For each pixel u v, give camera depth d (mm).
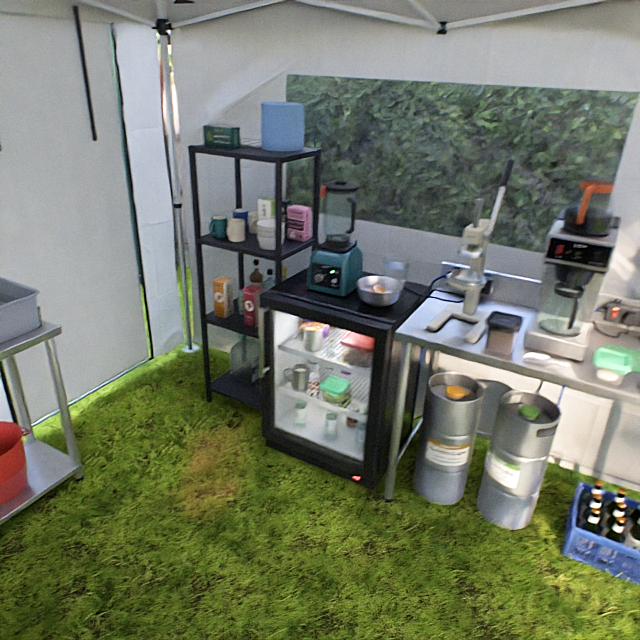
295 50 2426
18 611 1834
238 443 2689
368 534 2179
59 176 2437
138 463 2528
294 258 2882
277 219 2274
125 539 2119
